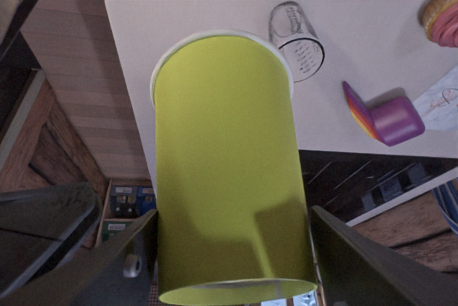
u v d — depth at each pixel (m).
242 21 0.330
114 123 1.960
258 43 0.132
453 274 1.829
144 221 0.089
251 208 0.083
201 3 0.309
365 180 0.780
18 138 1.334
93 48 1.389
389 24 0.340
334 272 0.080
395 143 0.452
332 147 0.607
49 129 1.632
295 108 0.481
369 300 0.061
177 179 0.095
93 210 0.114
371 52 0.377
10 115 1.325
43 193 0.098
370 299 0.061
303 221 0.094
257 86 0.114
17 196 0.095
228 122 0.100
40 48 1.380
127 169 2.622
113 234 2.618
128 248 0.075
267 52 0.133
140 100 0.451
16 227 0.091
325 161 0.667
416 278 0.054
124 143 2.203
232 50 0.123
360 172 0.730
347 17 0.330
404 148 0.621
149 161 0.642
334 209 1.019
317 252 0.094
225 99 0.107
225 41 0.126
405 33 0.352
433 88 0.445
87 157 2.250
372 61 0.391
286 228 0.084
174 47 0.130
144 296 0.085
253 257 0.075
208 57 0.121
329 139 0.577
